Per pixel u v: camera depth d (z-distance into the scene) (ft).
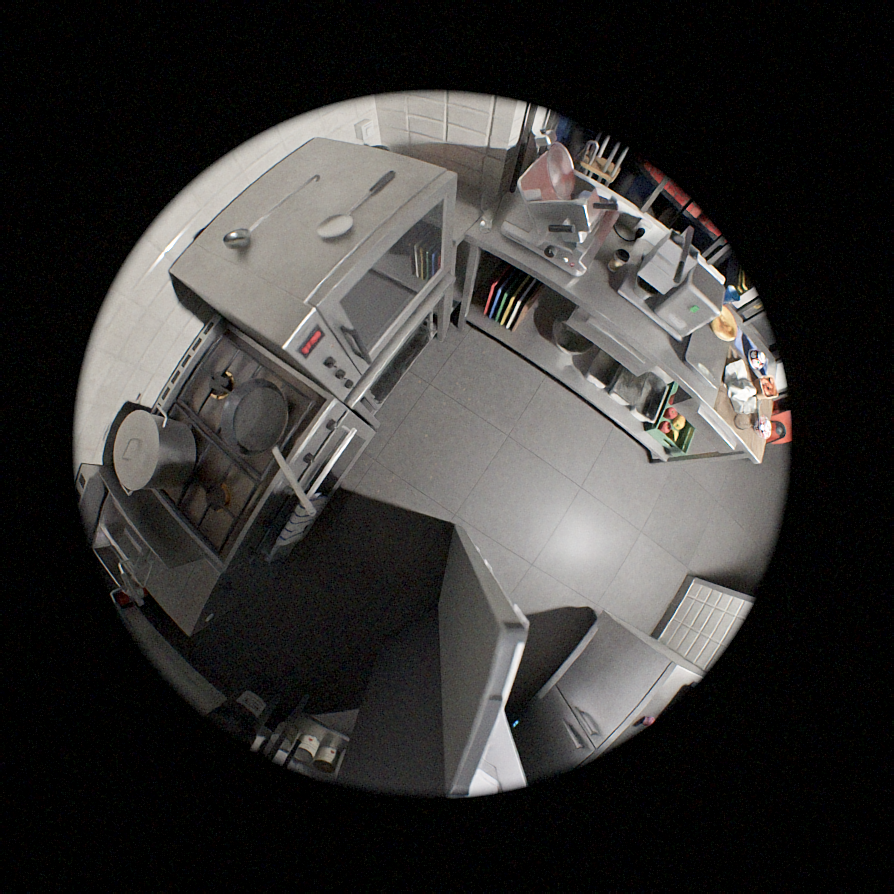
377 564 5.885
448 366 6.367
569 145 6.216
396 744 2.349
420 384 6.322
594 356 5.712
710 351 3.171
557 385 6.311
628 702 3.039
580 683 4.188
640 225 3.305
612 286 3.445
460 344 6.427
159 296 2.450
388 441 6.183
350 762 2.306
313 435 3.420
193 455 3.142
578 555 5.871
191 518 3.237
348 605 5.776
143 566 2.854
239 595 4.048
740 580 5.652
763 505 5.899
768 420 2.985
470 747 1.510
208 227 2.382
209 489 3.199
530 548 5.905
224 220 2.385
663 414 5.454
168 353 3.034
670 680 2.778
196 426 3.242
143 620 5.194
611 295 3.426
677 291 2.752
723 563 5.741
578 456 6.124
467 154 3.112
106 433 2.619
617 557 5.848
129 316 2.222
